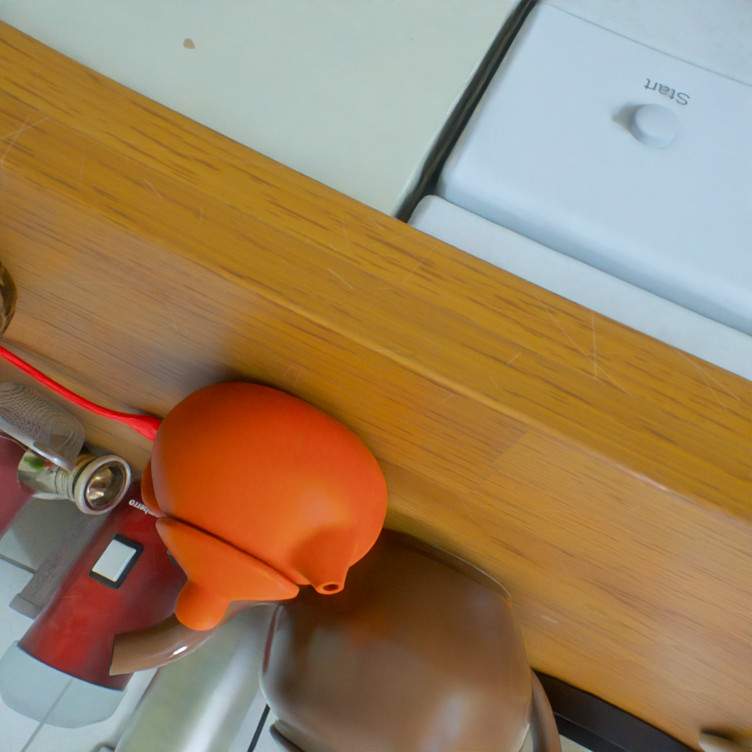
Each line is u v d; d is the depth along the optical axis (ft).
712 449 0.482
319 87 0.667
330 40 0.699
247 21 0.691
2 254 0.670
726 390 0.507
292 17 0.705
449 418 0.527
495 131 0.651
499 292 0.517
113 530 1.620
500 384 0.479
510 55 0.710
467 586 0.888
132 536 1.601
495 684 0.815
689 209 0.643
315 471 0.575
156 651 0.813
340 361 0.526
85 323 0.752
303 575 0.585
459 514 0.748
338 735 0.778
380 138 0.650
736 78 0.765
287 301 0.483
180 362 0.722
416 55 0.711
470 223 0.620
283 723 0.867
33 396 1.337
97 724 1.971
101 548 1.597
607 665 1.106
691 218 0.638
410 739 0.766
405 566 0.886
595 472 0.493
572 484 0.531
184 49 0.659
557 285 0.603
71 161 0.507
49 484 1.555
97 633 1.509
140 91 0.626
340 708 0.783
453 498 0.707
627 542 0.587
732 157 0.684
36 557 2.139
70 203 0.498
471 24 0.747
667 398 0.496
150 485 0.767
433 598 0.847
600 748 1.421
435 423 0.549
